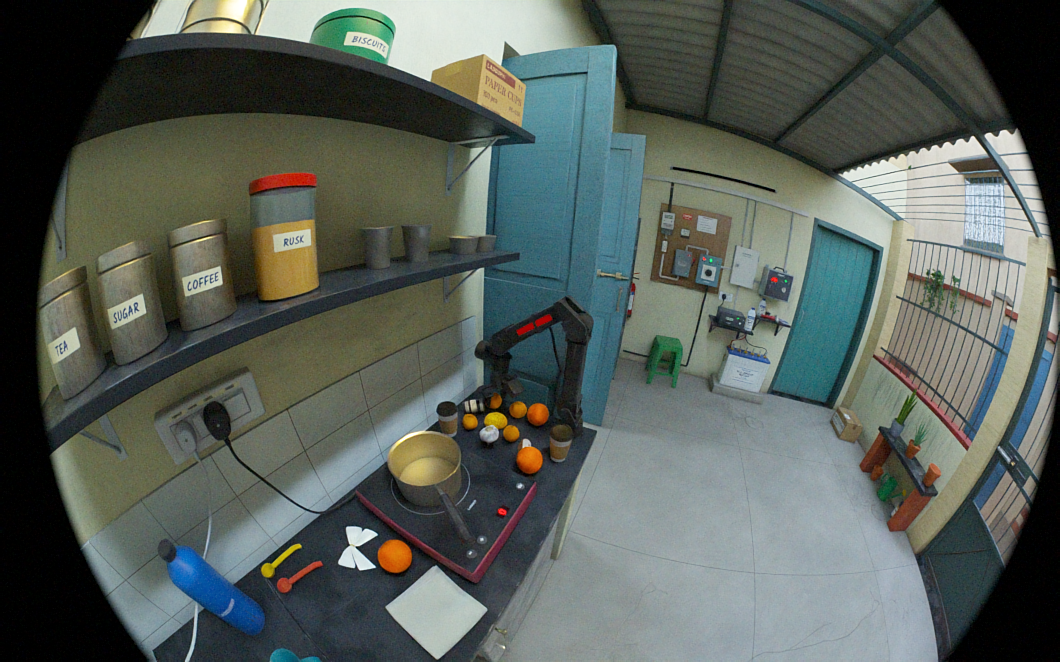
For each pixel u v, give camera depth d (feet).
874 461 4.552
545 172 2.802
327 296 1.053
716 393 9.293
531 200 2.969
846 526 3.444
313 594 0.990
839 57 1.621
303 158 1.118
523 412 3.151
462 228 2.746
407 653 0.878
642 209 9.422
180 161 0.409
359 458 2.009
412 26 1.268
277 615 0.701
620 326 6.397
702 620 2.698
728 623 2.519
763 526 4.214
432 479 2.012
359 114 1.224
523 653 2.413
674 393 9.229
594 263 2.904
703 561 3.762
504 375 3.070
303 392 1.505
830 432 6.838
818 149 5.177
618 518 4.825
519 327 2.746
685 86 5.684
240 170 0.777
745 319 8.138
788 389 9.273
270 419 1.239
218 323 0.657
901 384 4.465
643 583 3.516
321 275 1.414
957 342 3.449
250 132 0.731
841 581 2.299
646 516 4.849
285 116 0.882
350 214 1.586
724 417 7.982
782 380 9.311
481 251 2.534
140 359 0.296
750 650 1.923
